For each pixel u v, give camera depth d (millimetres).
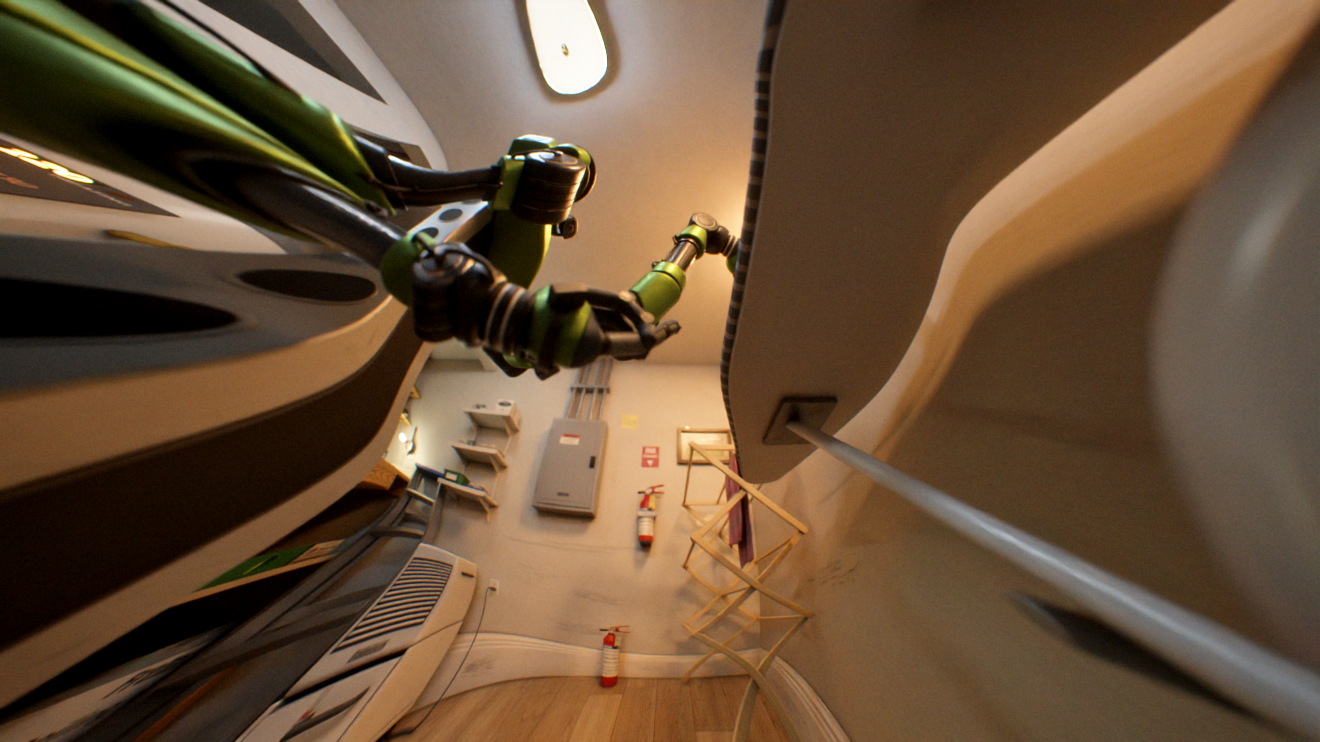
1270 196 119
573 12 799
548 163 392
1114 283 228
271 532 249
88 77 167
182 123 174
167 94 180
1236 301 118
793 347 483
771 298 417
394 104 974
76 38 181
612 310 328
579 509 1546
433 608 876
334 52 909
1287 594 118
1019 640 281
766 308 430
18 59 163
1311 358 112
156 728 985
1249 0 234
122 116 169
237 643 973
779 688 763
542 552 1425
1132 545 229
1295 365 113
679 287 599
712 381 2388
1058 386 240
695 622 1196
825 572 740
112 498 189
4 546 182
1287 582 118
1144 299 221
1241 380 116
